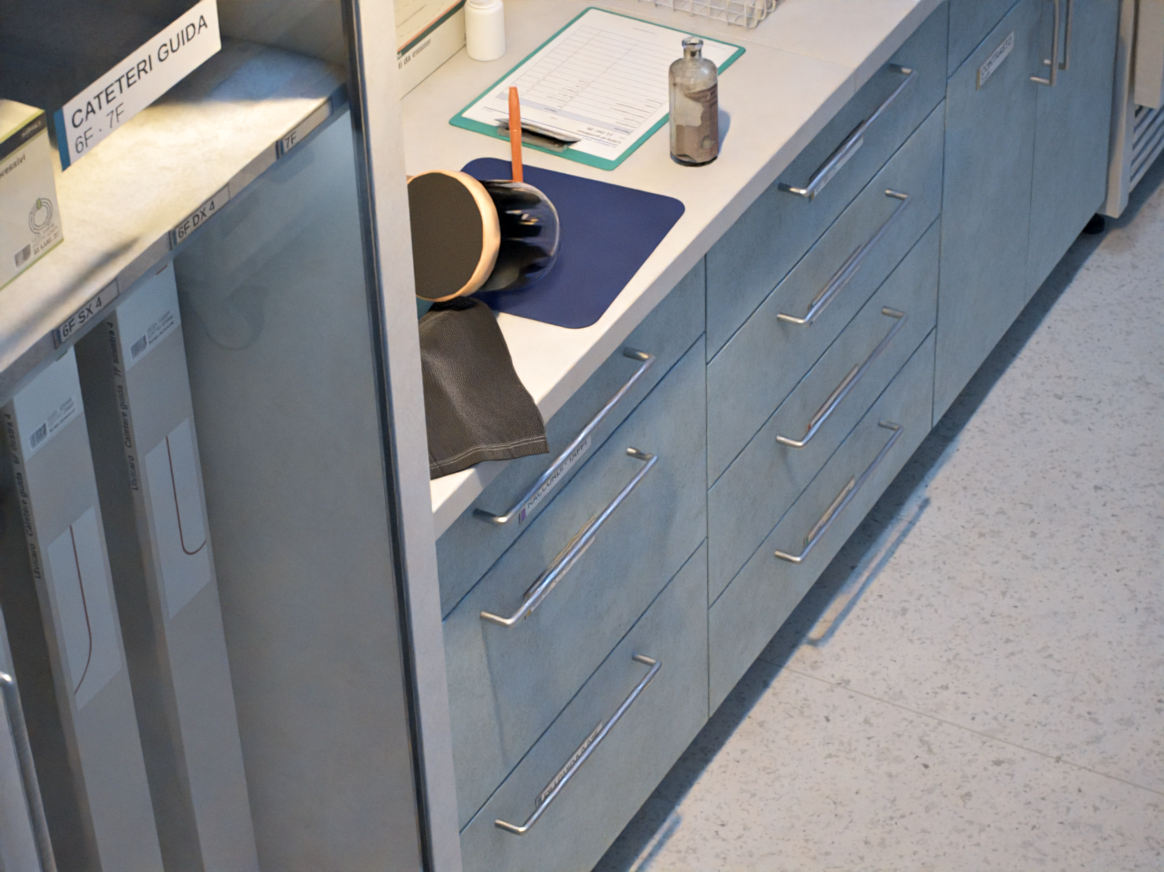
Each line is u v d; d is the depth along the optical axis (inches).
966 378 171.86
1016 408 176.95
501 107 138.04
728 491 143.52
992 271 170.66
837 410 153.96
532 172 133.48
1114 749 152.83
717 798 151.28
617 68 140.56
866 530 168.25
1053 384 178.76
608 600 134.26
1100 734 153.81
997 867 146.37
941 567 165.35
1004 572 164.77
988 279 170.40
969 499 170.13
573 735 135.10
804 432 150.53
